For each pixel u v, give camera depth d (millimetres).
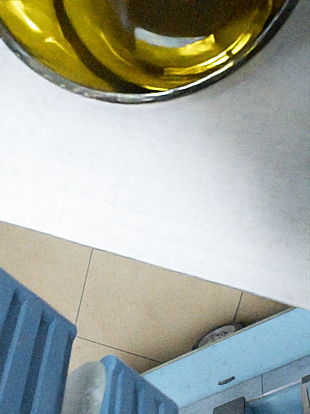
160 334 1200
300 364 970
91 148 210
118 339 1220
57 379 77
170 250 213
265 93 195
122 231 215
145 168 208
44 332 80
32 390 74
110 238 217
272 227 204
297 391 917
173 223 211
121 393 88
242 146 200
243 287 211
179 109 201
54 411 75
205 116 200
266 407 932
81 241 219
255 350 1004
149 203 211
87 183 214
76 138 211
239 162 202
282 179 200
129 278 1186
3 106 213
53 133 212
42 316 81
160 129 204
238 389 1002
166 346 1203
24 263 1222
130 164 209
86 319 1224
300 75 192
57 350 80
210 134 201
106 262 1187
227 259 210
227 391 1017
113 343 1224
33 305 80
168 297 1179
